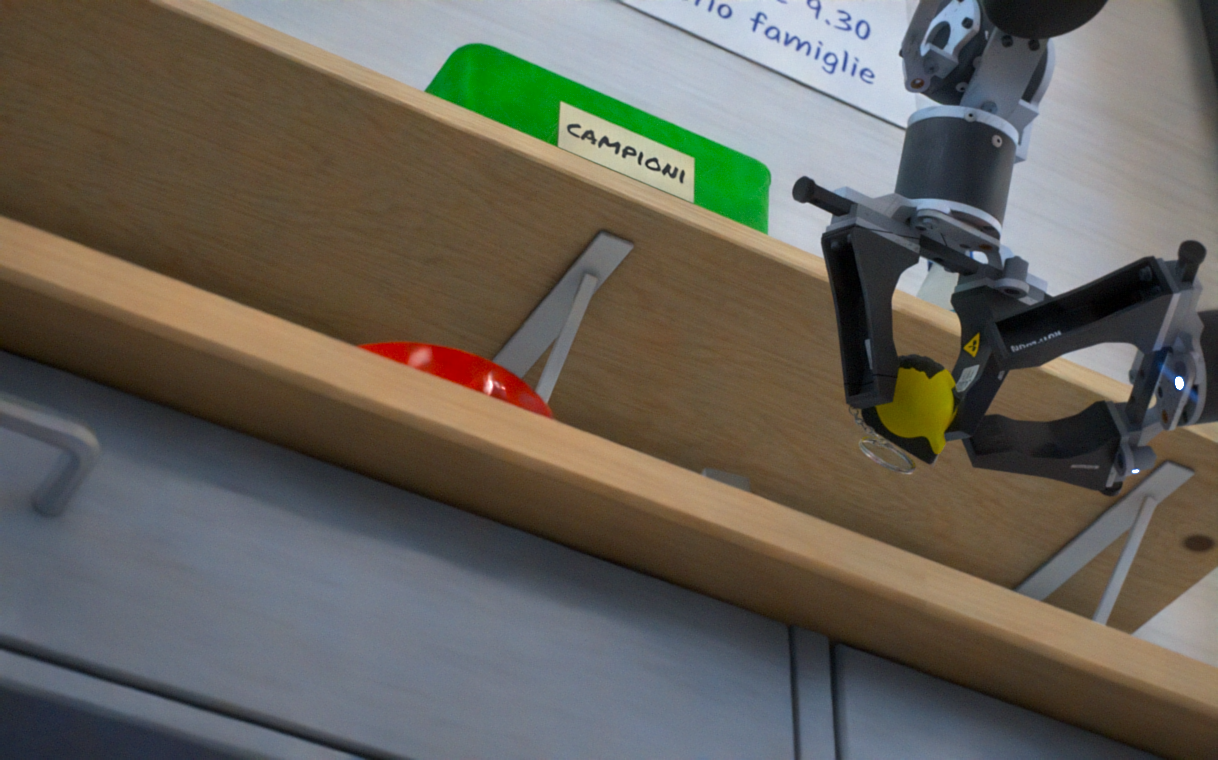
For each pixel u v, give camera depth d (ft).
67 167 5.331
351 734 2.678
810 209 6.937
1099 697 3.234
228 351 2.765
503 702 2.806
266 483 2.814
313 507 2.828
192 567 2.697
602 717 2.866
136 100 5.194
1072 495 6.129
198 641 2.647
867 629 3.129
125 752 2.594
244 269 5.554
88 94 5.182
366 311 5.652
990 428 4.365
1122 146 7.932
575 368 5.792
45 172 5.342
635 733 2.877
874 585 3.075
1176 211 7.874
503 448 2.888
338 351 2.843
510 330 5.698
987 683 3.212
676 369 5.795
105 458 2.722
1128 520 6.178
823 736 3.034
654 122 5.705
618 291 5.606
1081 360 7.172
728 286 5.595
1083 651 3.196
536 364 5.782
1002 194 4.312
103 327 2.728
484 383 2.950
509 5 6.778
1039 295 4.392
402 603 2.814
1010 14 4.197
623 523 2.975
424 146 5.286
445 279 5.577
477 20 6.673
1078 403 5.883
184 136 5.266
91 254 2.741
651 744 2.880
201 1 5.070
